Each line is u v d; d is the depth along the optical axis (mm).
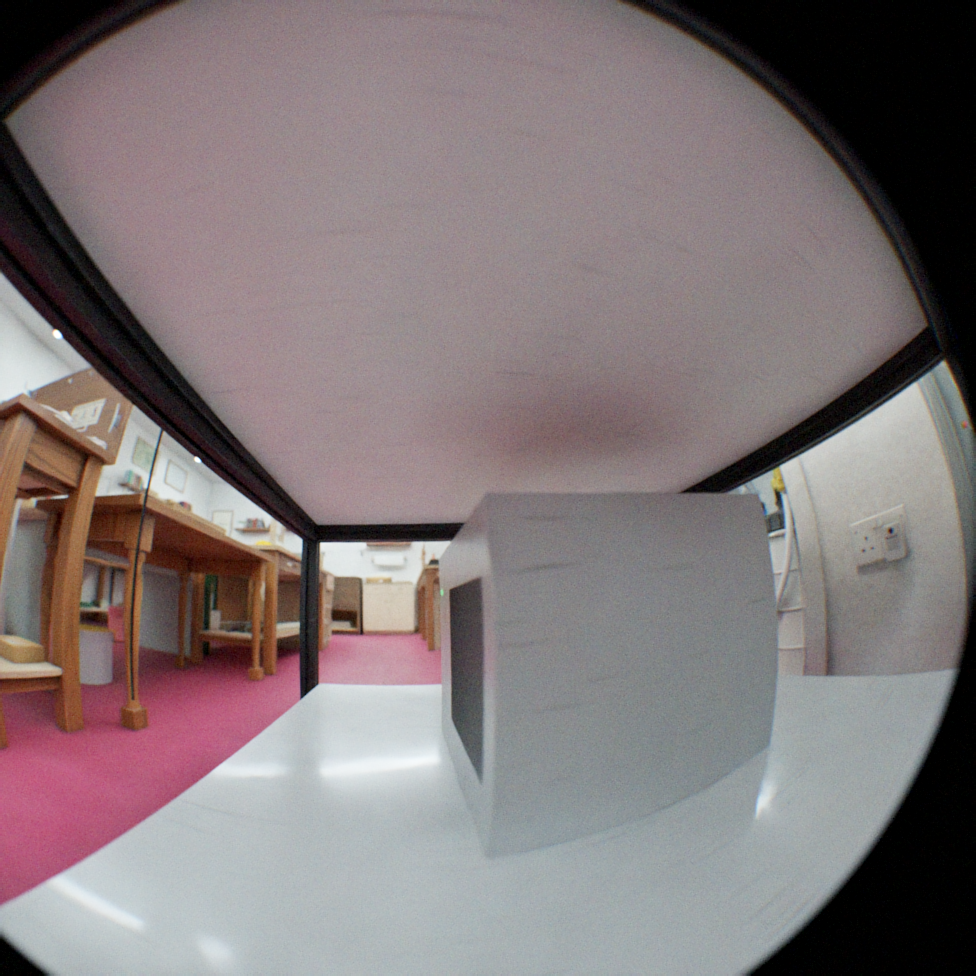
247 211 154
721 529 246
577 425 432
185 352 279
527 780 195
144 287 192
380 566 6158
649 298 208
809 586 369
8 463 468
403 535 948
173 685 1326
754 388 279
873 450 202
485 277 219
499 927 96
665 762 187
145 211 130
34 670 487
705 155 73
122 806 352
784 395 270
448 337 288
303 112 95
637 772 187
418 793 297
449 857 180
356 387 363
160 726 810
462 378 348
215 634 1991
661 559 241
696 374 287
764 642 209
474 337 287
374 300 245
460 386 362
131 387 259
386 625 5535
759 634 212
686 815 146
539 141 108
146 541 928
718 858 79
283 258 198
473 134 111
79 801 301
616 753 195
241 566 1939
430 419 431
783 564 599
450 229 180
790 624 538
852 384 180
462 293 237
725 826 106
